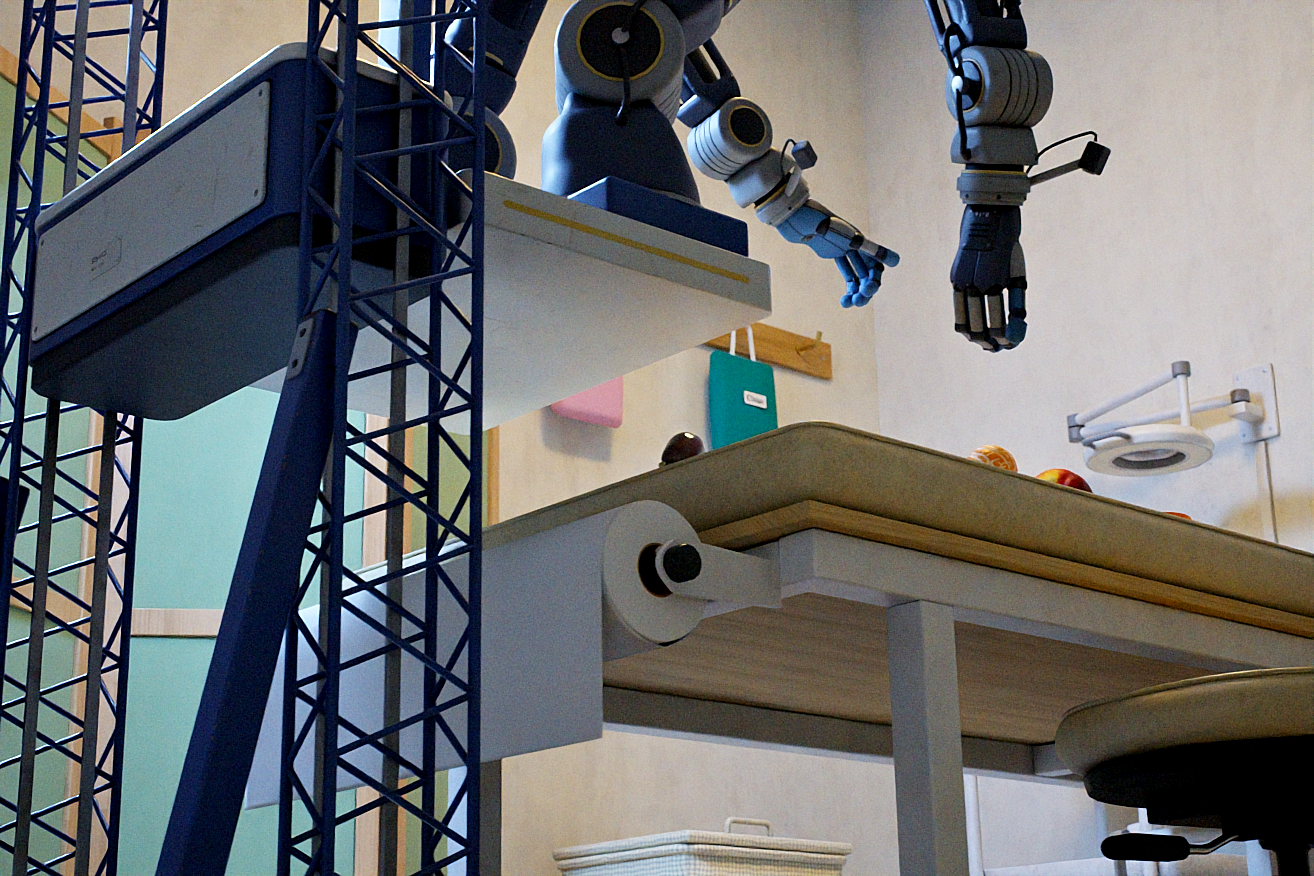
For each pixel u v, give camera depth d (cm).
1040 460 414.7
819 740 238.8
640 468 399.2
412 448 323.5
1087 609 178.5
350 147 143.0
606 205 169.3
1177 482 388.8
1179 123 404.2
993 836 406.0
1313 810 173.5
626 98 175.3
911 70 463.6
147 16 196.8
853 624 192.3
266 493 134.9
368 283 154.5
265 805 180.8
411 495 139.5
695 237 174.8
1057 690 227.5
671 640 154.6
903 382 447.4
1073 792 393.5
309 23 150.3
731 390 410.2
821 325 445.3
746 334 425.9
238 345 166.8
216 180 155.0
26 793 170.1
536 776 364.4
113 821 174.8
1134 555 182.2
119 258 165.5
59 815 290.8
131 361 170.0
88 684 176.1
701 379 416.4
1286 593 197.7
